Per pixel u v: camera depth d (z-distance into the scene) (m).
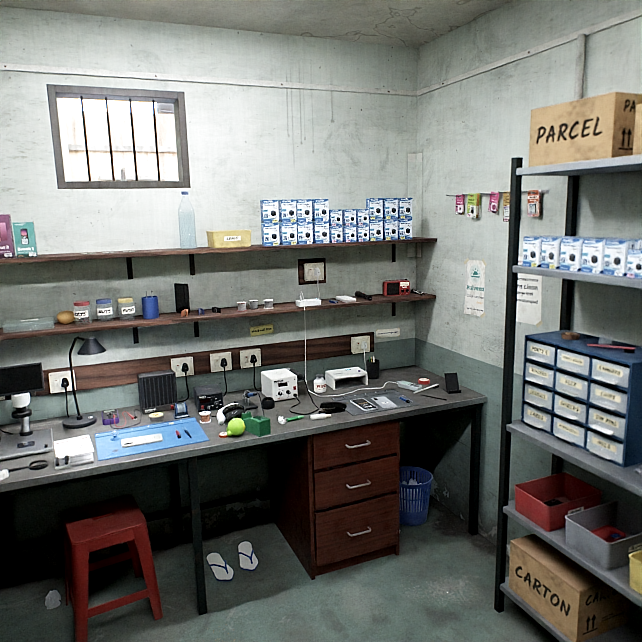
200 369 2.965
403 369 3.406
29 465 2.183
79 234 2.646
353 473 2.677
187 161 2.777
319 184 3.067
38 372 2.331
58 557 2.854
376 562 2.829
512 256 2.163
